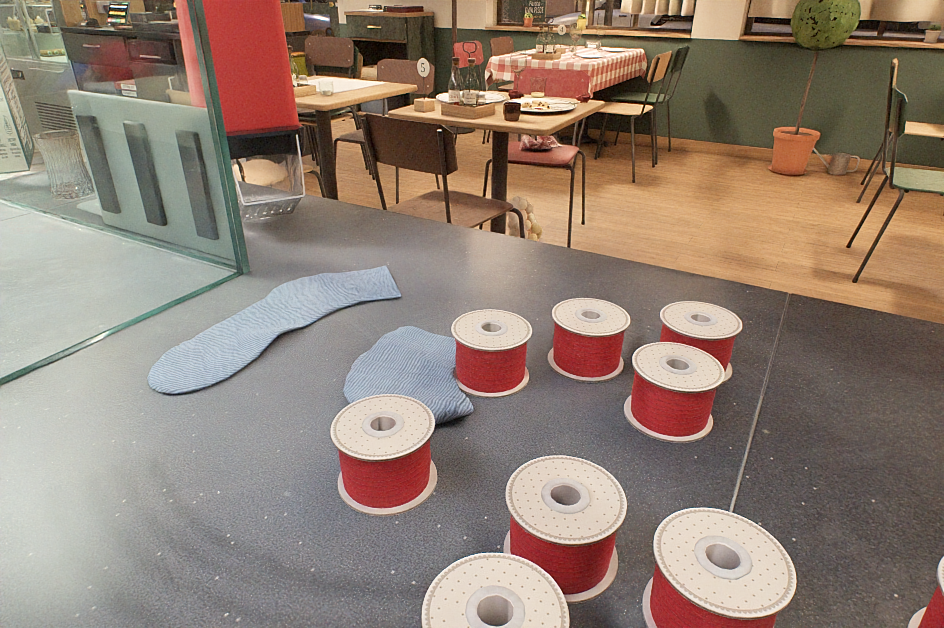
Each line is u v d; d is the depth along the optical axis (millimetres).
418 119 2444
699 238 3351
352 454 357
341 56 3965
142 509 379
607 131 5386
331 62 4018
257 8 707
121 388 492
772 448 432
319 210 880
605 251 3180
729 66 4731
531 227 3187
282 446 431
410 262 718
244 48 716
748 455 426
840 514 378
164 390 484
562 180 4331
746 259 3096
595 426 453
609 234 3397
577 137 5310
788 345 556
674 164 4736
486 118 2385
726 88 4802
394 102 6057
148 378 499
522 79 3302
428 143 2013
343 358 533
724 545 301
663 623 301
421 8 5649
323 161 3195
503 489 396
